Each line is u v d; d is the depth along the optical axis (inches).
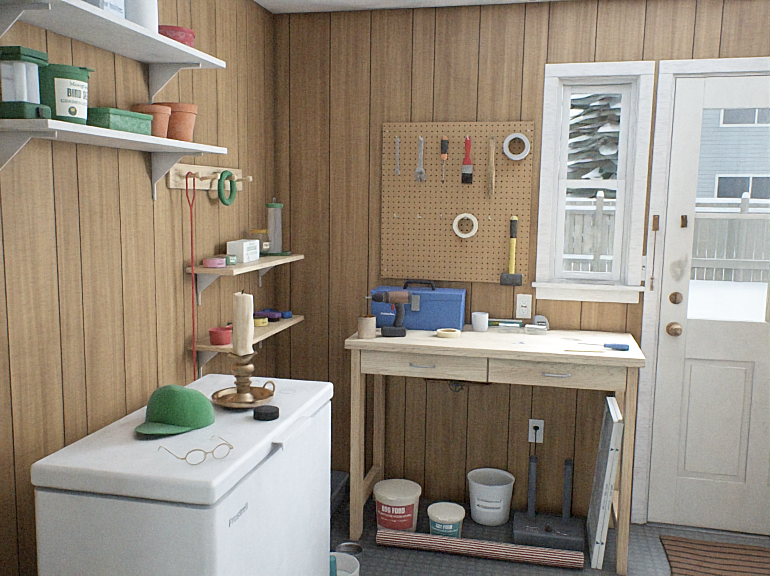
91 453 71.31
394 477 143.25
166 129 89.77
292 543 86.35
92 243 85.90
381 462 140.55
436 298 127.94
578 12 125.15
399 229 136.02
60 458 69.90
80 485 67.38
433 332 127.30
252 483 73.39
